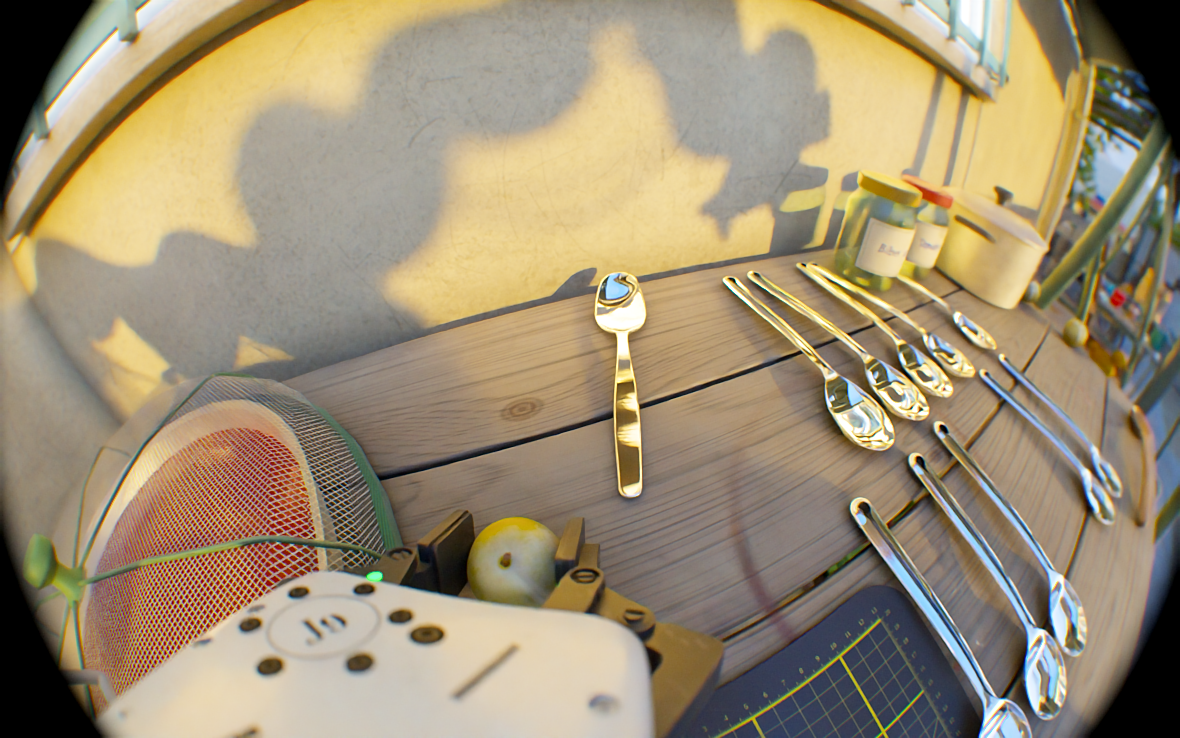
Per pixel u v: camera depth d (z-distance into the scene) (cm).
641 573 15.3
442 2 15.3
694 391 24.6
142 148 9.8
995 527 12.5
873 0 16.7
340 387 25.9
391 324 30.6
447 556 11.9
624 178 29.1
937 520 14.3
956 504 13.8
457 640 5.6
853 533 15.1
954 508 13.8
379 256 26.2
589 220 30.8
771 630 12.5
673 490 18.5
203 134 12.9
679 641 7.5
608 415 23.1
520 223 28.9
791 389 23.1
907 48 23.7
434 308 31.3
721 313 30.1
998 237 25.5
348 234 23.9
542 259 31.9
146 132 9.4
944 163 38.7
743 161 31.0
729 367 25.2
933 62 25.1
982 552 11.0
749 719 9.4
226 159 15.3
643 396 23.7
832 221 39.9
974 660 6.9
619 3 18.6
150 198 12.6
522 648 5.6
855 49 23.8
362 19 13.9
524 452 20.9
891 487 16.5
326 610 5.5
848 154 33.4
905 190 24.2
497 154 24.4
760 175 32.6
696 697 5.6
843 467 18.2
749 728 9.1
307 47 13.4
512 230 29.1
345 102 17.5
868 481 17.2
